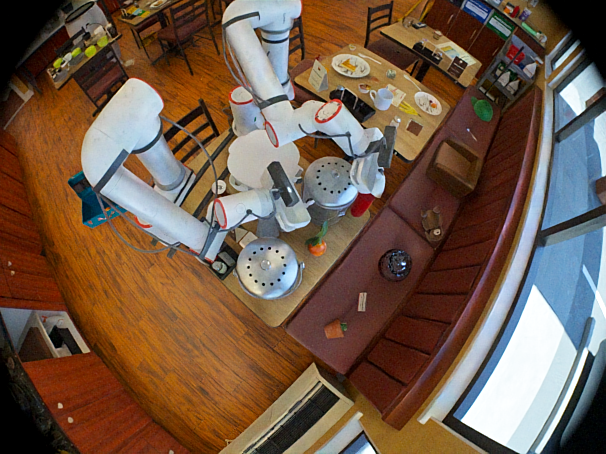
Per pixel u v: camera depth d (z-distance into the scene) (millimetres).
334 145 1973
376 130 686
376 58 1327
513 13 1402
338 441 883
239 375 1503
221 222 644
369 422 835
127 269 1617
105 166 389
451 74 1371
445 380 683
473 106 1668
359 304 1219
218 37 2310
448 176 1309
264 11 523
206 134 1935
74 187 1465
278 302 939
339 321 1183
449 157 1387
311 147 1954
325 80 1169
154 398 1388
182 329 1551
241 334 1578
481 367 636
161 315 1560
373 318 1212
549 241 709
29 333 916
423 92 1257
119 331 1491
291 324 1184
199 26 1757
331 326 1130
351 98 1155
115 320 1509
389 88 1255
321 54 2279
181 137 1918
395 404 687
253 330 1591
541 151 922
